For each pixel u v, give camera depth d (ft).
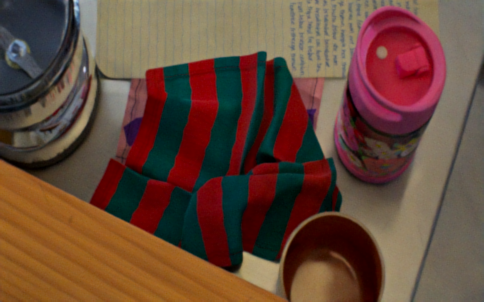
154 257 1.638
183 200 3.064
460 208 4.238
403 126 2.664
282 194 3.012
